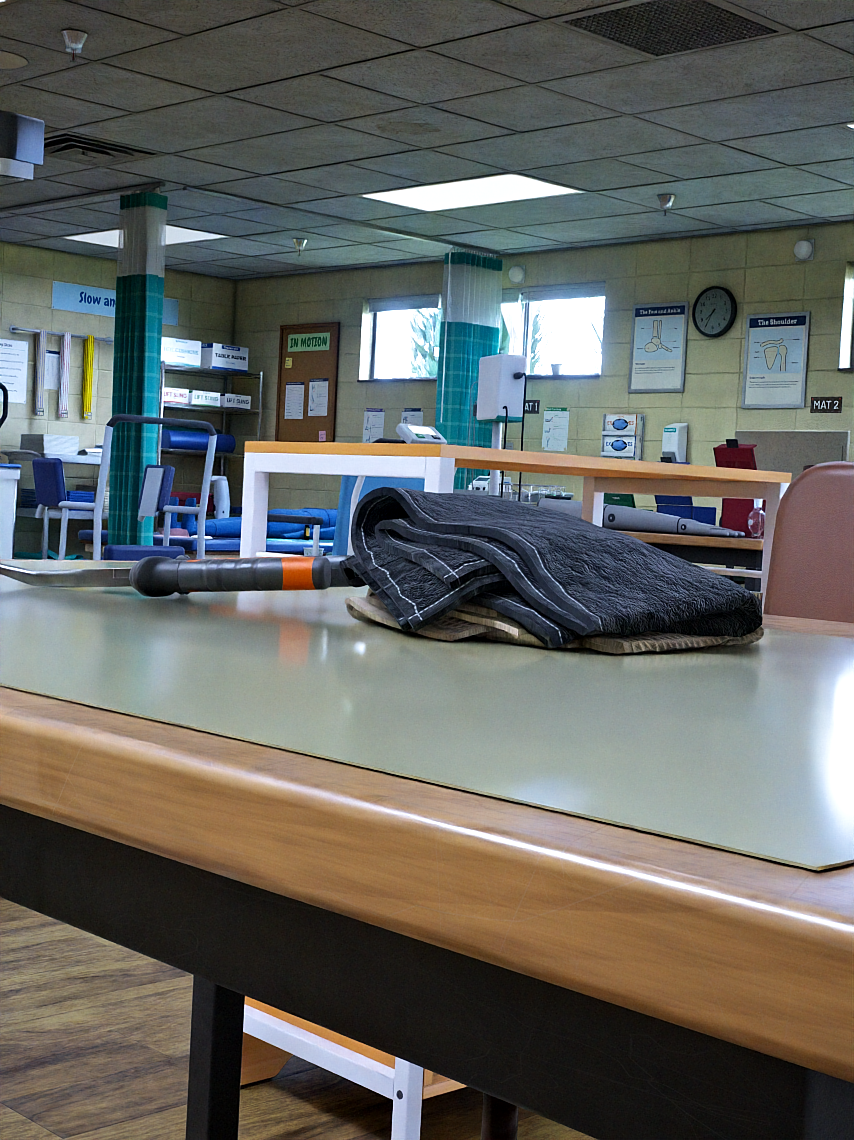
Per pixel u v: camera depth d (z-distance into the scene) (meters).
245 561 0.915
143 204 9.015
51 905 0.538
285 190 9.059
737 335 9.632
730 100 6.603
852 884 0.299
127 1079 2.229
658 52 5.972
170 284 12.599
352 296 12.047
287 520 6.052
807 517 1.687
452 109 6.993
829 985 0.274
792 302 9.367
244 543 2.175
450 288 10.576
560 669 0.651
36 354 11.791
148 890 0.500
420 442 5.892
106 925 0.516
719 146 7.432
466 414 10.654
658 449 10.035
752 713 0.539
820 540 1.673
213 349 12.427
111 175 8.891
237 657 0.634
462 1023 0.405
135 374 9.046
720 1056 0.350
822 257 9.231
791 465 6.703
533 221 9.640
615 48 5.926
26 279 11.733
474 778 0.385
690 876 0.300
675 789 0.384
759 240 9.530
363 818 0.357
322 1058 2.044
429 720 0.481
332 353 12.183
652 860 0.310
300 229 10.341
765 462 6.792
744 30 5.647
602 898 0.309
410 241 10.630
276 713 0.480
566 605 0.729
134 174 8.805
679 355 9.919
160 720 0.457
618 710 0.528
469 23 5.727
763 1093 0.342
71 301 11.995
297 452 2.094
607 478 2.601
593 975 0.310
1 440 11.674
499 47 6.001
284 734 0.439
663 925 0.299
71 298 11.994
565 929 0.315
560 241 10.322
